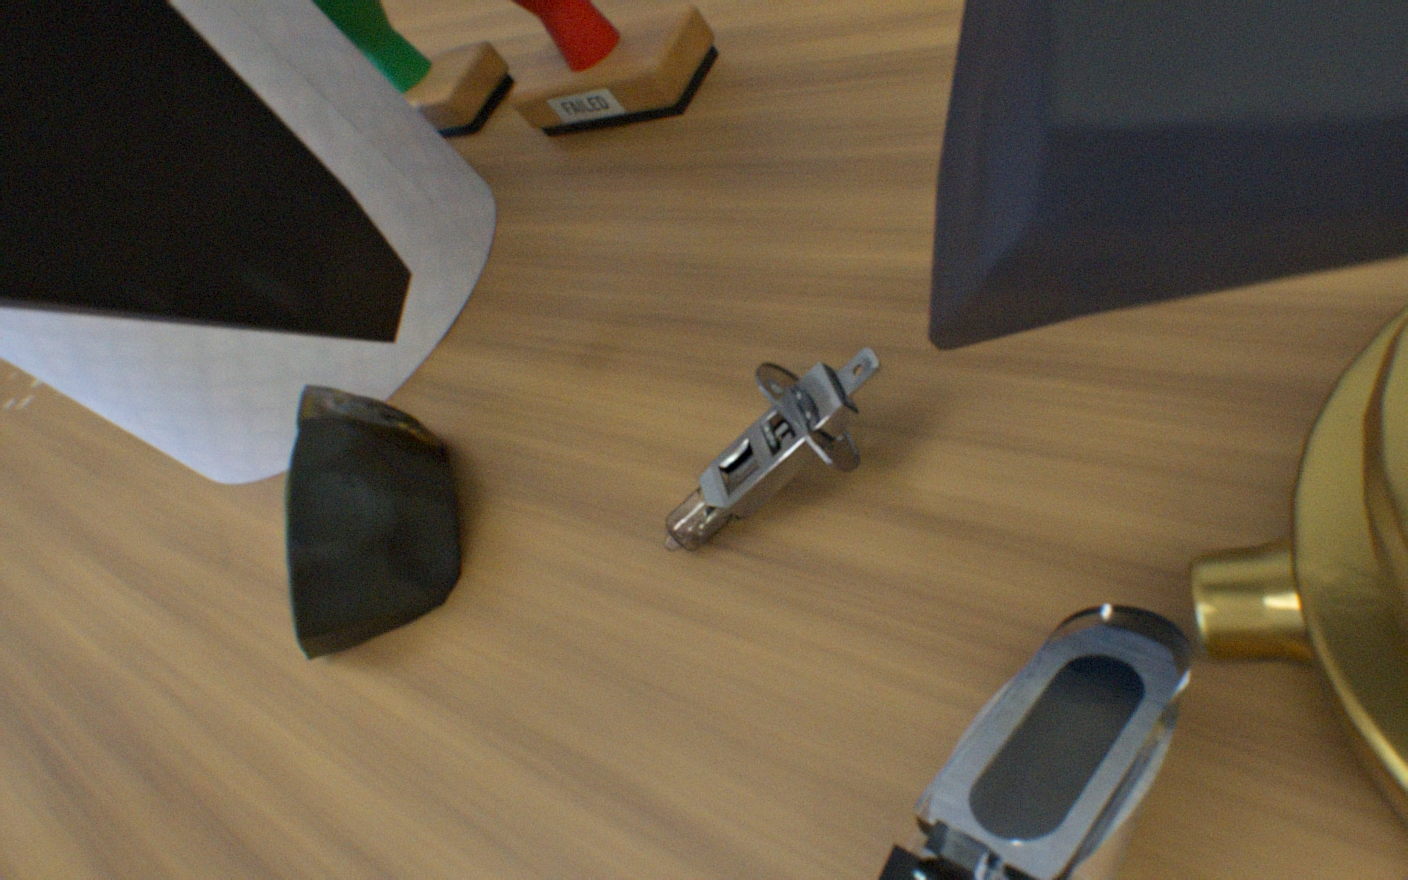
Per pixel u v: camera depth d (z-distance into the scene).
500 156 0.327
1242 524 0.139
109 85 0.092
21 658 0.291
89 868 0.220
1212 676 0.130
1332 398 0.124
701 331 0.223
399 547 0.207
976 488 0.164
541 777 0.174
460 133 0.351
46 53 0.086
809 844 0.143
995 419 0.170
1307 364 0.148
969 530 0.160
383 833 0.184
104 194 0.091
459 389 0.258
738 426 0.200
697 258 0.240
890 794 0.142
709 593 0.179
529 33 0.377
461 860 0.172
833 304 0.207
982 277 0.056
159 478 0.314
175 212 0.097
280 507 0.268
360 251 0.121
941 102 0.228
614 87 0.280
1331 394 0.125
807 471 0.184
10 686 0.285
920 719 0.146
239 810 0.207
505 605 0.203
